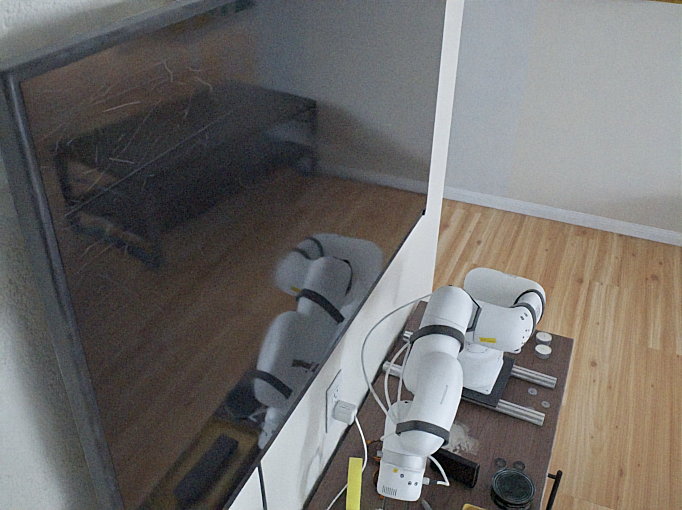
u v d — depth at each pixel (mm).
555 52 2984
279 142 677
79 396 481
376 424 1466
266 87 625
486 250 3128
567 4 2865
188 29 492
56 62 382
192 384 621
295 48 662
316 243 840
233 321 672
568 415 2244
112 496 541
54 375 545
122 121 447
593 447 2127
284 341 813
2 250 465
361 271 1052
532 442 1428
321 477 1368
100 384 490
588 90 3008
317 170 788
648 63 2853
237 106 584
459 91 3250
